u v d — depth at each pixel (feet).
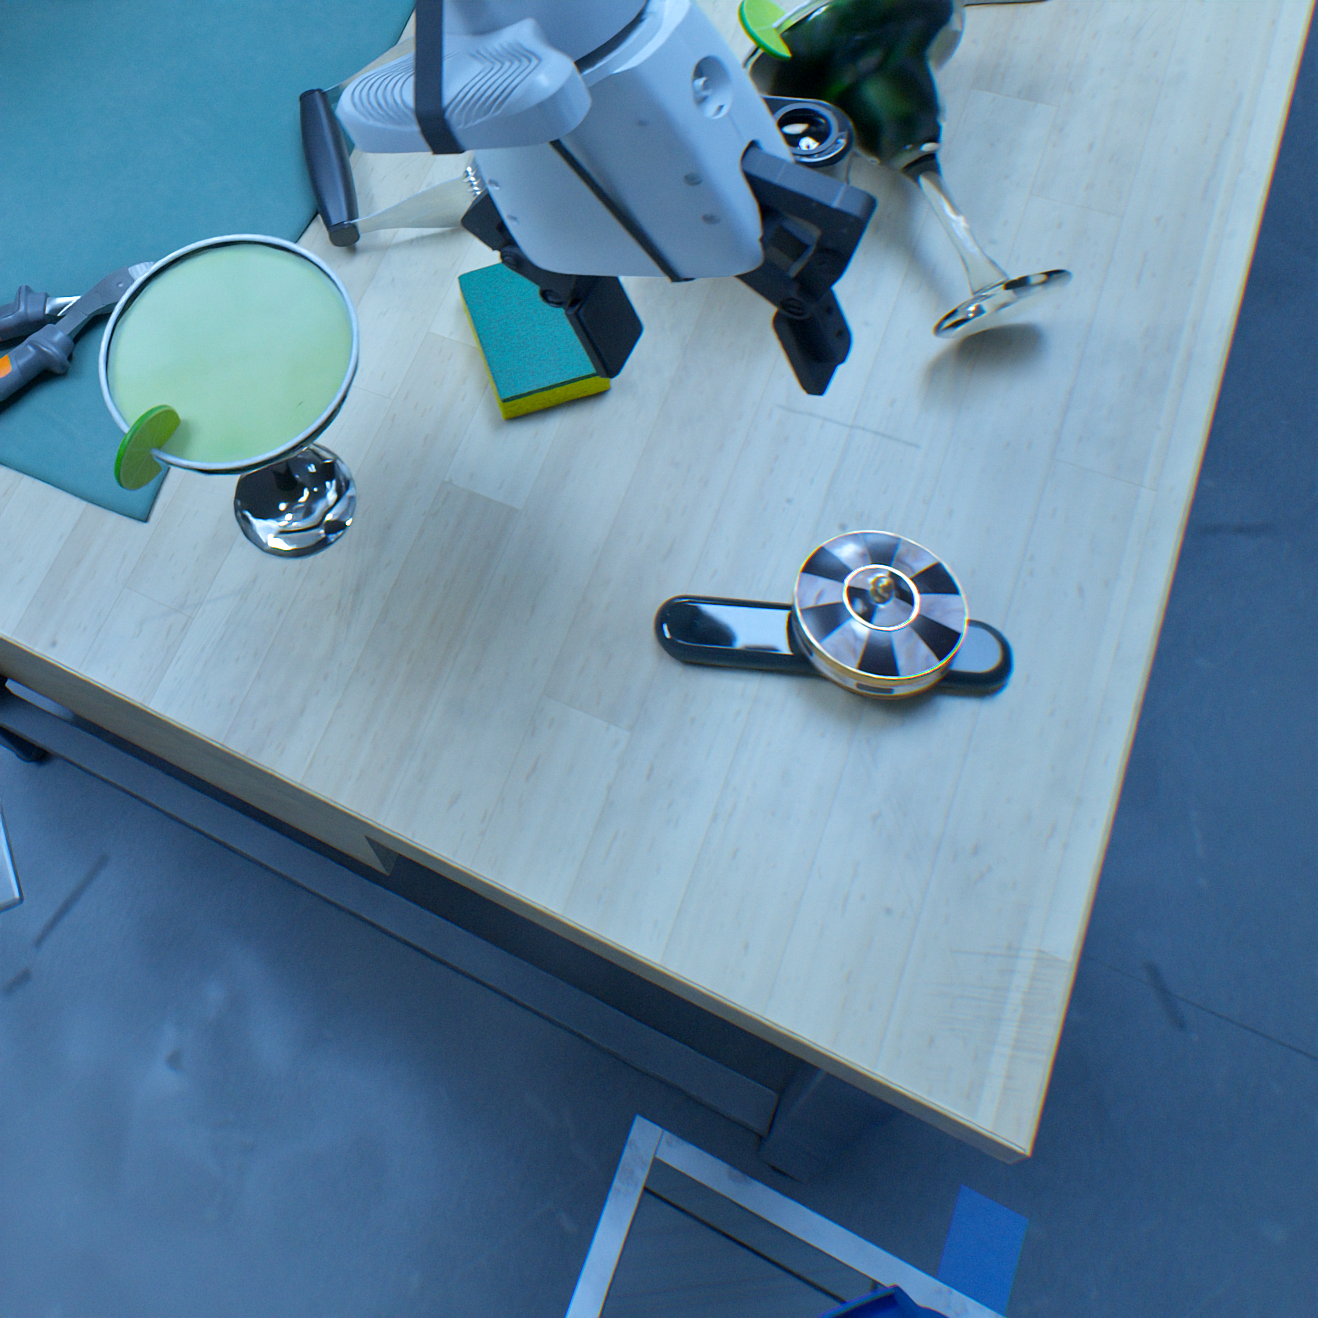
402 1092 4.610
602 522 2.507
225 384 2.229
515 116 1.554
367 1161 4.535
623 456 2.560
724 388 2.581
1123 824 4.524
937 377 2.500
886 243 2.651
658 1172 4.345
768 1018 2.076
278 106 3.146
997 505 2.367
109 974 5.000
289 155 3.067
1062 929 2.048
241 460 2.155
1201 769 4.550
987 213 2.635
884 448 2.458
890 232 2.661
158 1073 4.804
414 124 1.657
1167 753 4.595
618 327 2.099
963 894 2.098
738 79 1.737
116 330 2.325
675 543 2.459
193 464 2.144
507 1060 4.587
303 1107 4.653
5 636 2.662
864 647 2.176
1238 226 2.512
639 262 1.867
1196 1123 4.108
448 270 2.841
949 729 2.213
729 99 1.725
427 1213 4.428
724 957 2.128
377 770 2.382
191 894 5.073
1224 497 4.946
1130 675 2.193
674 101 1.679
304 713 2.458
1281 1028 4.173
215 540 2.661
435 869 2.385
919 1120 4.261
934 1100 1.981
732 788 2.242
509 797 2.312
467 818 2.310
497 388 2.601
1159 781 4.560
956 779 2.176
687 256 1.811
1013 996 2.021
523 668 2.411
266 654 2.527
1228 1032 4.197
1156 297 2.482
